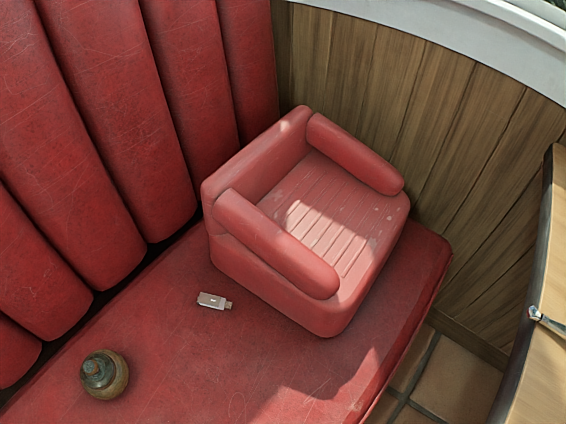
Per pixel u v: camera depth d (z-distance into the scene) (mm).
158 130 471
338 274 467
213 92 520
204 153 579
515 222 551
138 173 479
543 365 197
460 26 394
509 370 217
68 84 347
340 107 684
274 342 511
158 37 403
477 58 410
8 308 378
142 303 552
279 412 442
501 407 192
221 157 614
